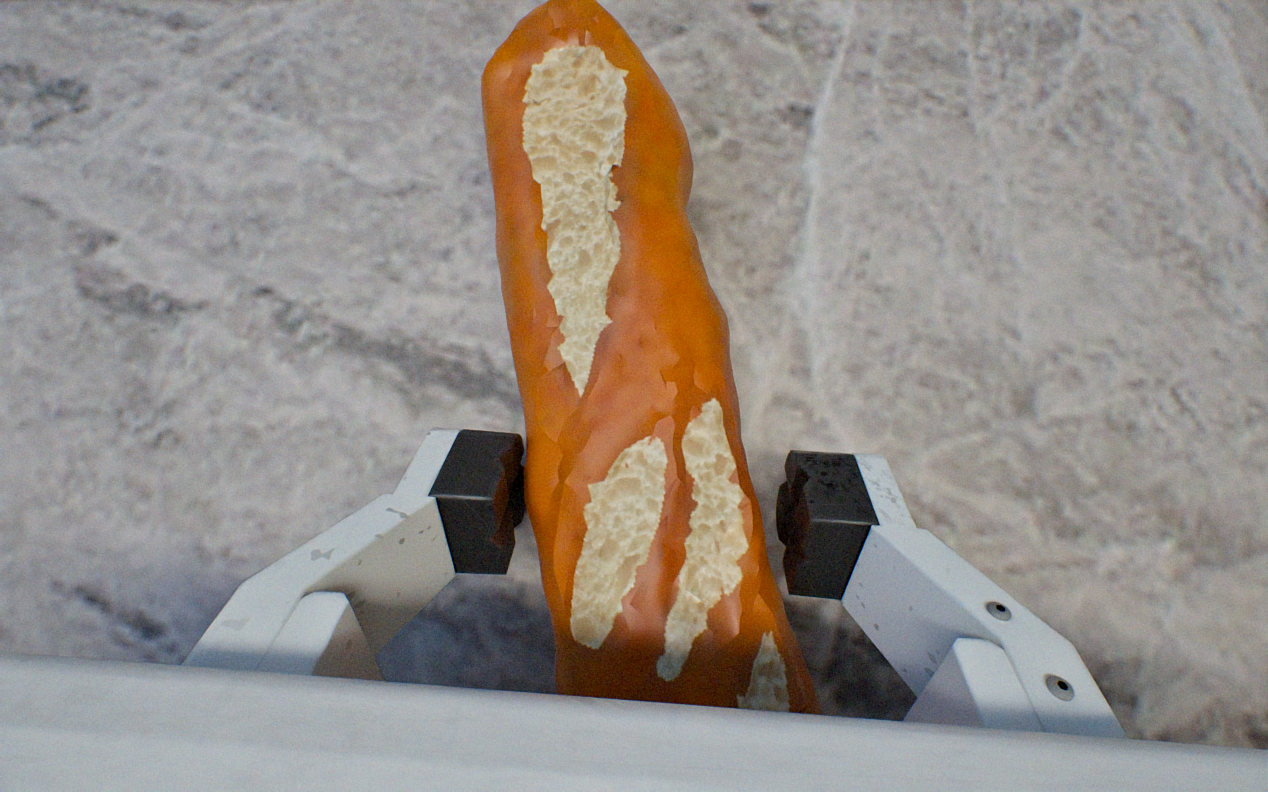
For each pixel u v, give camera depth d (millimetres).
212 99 120
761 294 117
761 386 113
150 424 109
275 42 123
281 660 59
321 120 120
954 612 68
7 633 103
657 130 95
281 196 117
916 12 128
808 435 112
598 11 97
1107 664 107
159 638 103
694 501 86
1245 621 108
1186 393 115
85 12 123
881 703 105
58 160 117
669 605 82
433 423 111
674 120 98
